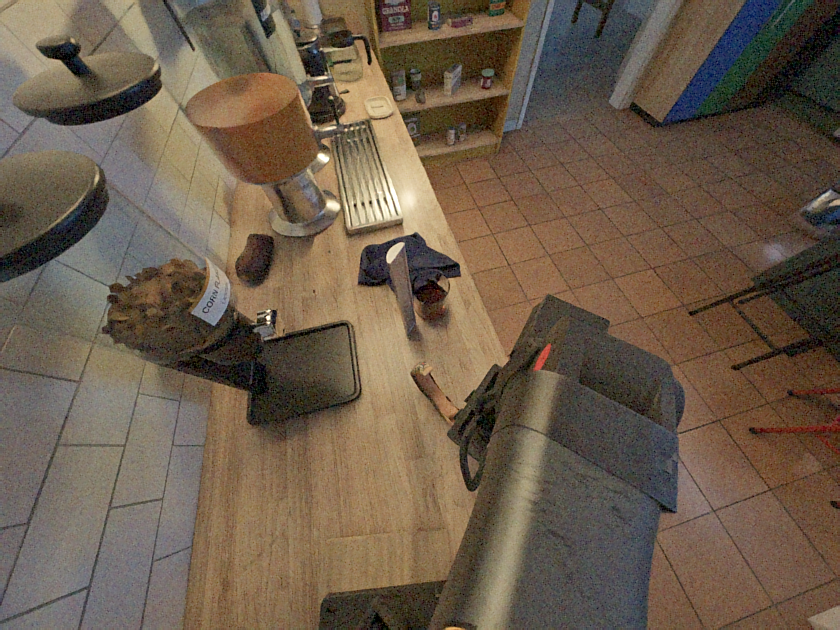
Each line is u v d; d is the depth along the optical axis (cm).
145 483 38.0
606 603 7.4
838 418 105.1
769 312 156.2
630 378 12.1
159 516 38.7
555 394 10.9
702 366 142.4
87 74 25.6
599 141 243.1
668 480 9.4
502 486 9.6
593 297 165.0
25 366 29.2
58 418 30.7
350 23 153.8
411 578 38.4
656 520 8.9
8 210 16.3
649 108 250.2
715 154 228.5
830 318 140.0
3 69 33.9
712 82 220.6
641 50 234.1
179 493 42.5
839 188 163.1
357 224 74.7
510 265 178.9
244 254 63.4
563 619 7.2
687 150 232.5
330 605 36.6
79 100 23.7
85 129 42.4
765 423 128.4
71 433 31.5
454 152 229.8
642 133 246.9
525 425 10.5
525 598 7.3
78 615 28.4
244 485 45.9
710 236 185.2
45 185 17.6
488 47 195.6
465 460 21.9
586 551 8.1
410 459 46.9
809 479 117.3
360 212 74.3
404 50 184.5
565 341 12.9
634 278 170.7
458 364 54.9
